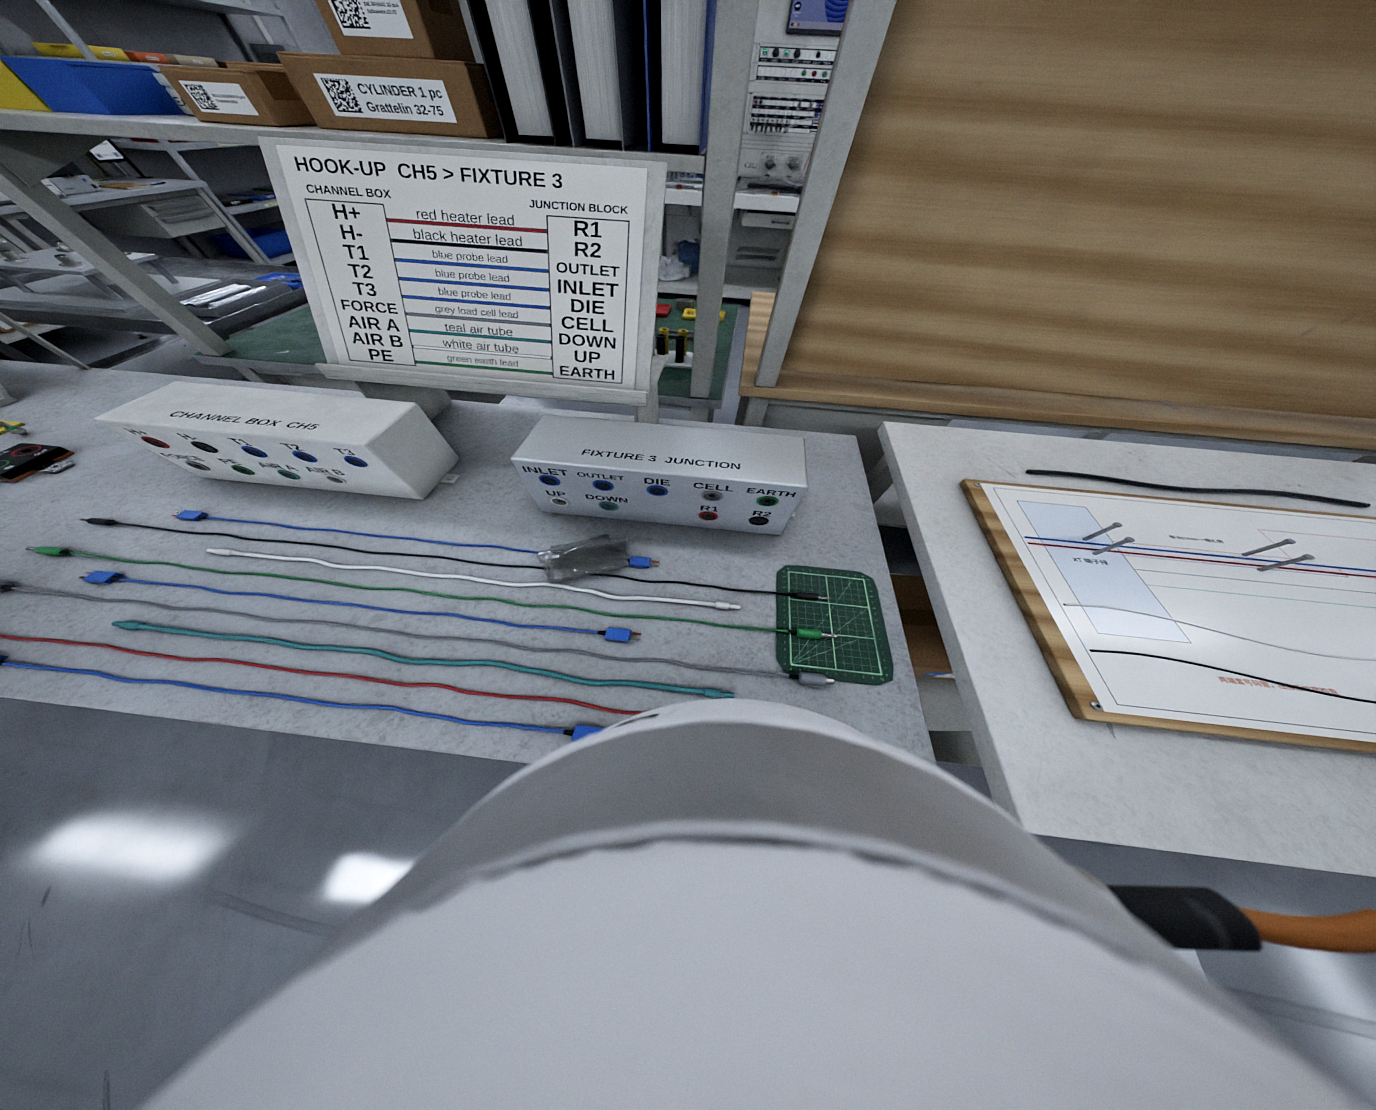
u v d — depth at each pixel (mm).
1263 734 364
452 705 406
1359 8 373
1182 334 658
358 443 489
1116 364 718
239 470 583
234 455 545
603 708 407
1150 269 580
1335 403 740
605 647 456
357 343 546
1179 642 425
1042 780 343
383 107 529
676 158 498
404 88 511
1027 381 769
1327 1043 719
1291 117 436
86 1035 672
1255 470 673
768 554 560
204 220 2688
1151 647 420
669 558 548
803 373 855
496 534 566
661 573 530
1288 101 427
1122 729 374
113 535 538
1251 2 376
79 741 966
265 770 940
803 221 543
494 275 491
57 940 744
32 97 567
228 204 2905
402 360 552
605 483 506
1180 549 520
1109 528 494
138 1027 680
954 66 430
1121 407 807
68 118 529
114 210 2443
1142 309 630
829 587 523
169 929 759
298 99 560
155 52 2712
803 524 604
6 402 734
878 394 804
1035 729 371
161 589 485
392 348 545
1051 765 351
